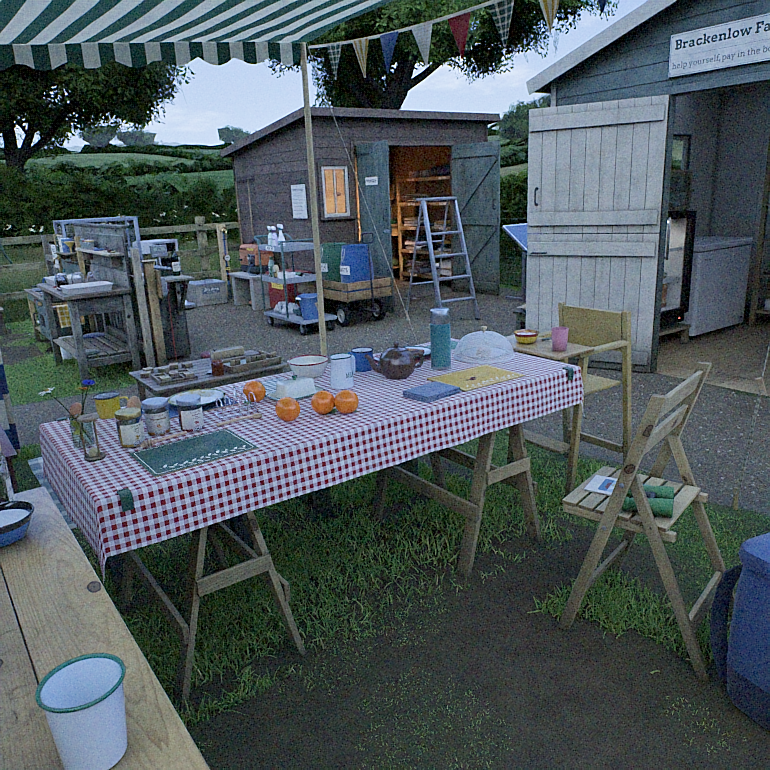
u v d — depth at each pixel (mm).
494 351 2715
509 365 2673
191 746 732
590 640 2176
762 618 1729
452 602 2408
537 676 2028
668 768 1692
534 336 3022
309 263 8403
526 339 3022
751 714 1817
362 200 8232
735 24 4162
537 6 18216
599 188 4951
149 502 1693
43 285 5930
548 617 2301
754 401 4382
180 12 2800
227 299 9832
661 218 4795
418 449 2184
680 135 6430
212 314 8618
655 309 4999
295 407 2091
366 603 2403
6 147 20062
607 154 4861
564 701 1925
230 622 2295
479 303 8526
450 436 2258
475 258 9129
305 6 2972
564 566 2602
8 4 2456
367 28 17884
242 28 3337
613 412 4300
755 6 4073
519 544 2775
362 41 3533
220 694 2014
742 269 6321
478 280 9176
